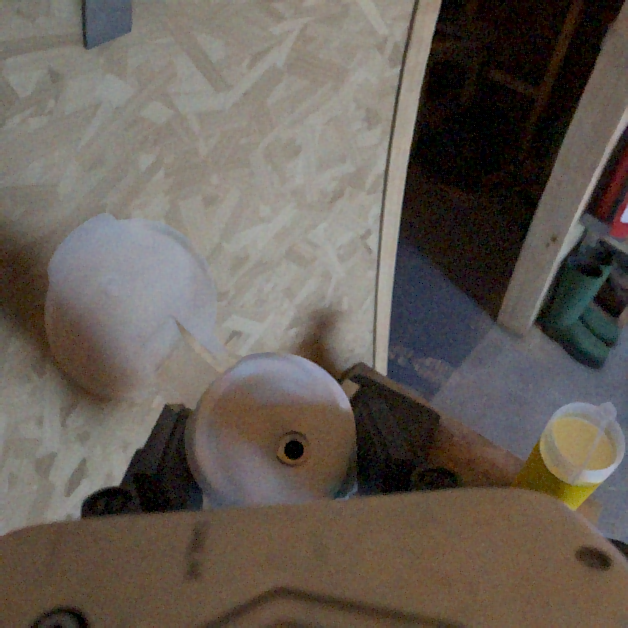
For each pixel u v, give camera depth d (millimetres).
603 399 1841
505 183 2411
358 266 443
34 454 154
